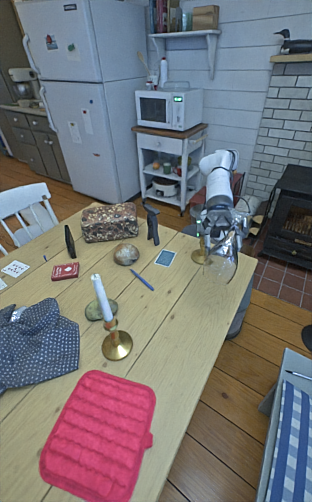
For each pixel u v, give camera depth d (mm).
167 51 2095
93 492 424
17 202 1062
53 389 556
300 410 733
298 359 891
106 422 497
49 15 1729
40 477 445
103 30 1727
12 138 3520
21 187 1062
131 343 630
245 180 2363
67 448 467
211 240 1233
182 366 588
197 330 664
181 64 2090
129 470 443
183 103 1826
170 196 2571
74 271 831
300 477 621
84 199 2846
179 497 932
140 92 1970
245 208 1968
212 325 675
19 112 2806
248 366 1296
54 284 810
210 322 683
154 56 2178
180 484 957
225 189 626
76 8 1589
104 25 1722
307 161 1954
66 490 428
